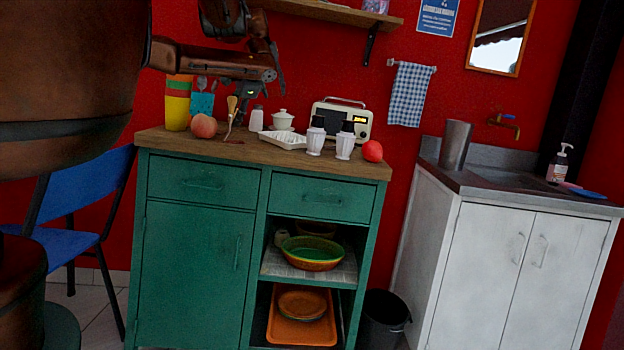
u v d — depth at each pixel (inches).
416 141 54.29
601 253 42.93
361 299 41.20
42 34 10.71
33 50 10.60
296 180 37.57
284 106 51.38
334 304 51.90
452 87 53.12
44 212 27.93
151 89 49.18
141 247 37.48
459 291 42.12
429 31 51.06
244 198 37.44
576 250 42.48
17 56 10.28
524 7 51.38
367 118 47.90
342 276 41.92
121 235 52.94
